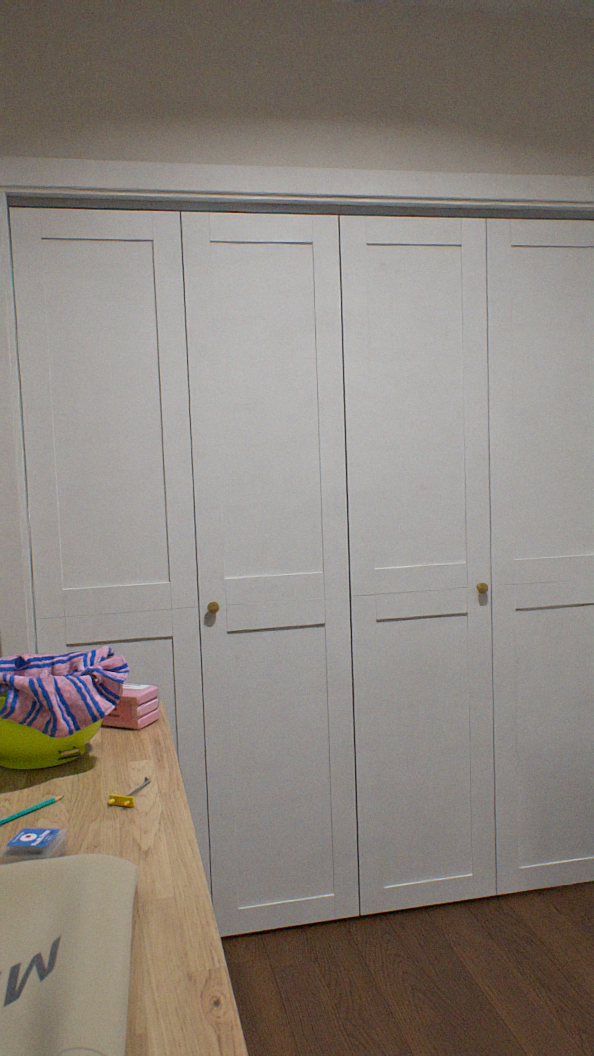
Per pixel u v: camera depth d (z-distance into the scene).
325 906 2.612
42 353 2.314
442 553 2.610
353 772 2.597
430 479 2.583
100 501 2.385
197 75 2.307
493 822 2.709
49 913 0.903
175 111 2.302
